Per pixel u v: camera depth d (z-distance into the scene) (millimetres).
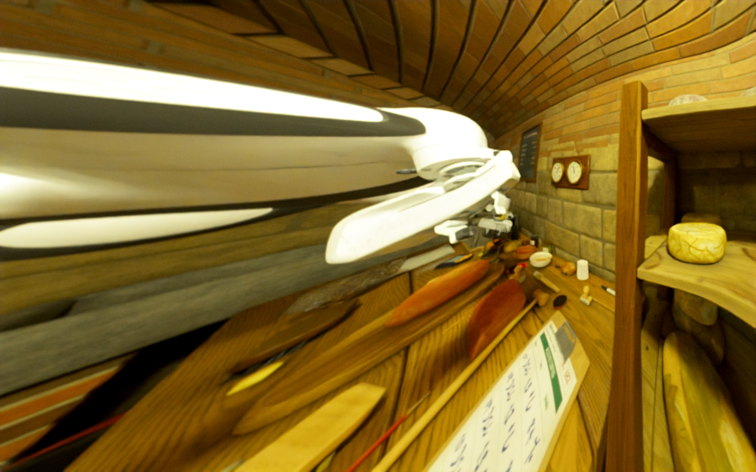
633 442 264
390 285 818
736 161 537
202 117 217
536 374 413
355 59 1573
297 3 1254
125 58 1407
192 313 1239
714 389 317
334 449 430
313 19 1328
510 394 402
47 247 471
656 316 471
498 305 501
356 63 1622
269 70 1520
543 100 1247
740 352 425
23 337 1155
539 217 1174
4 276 1328
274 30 1550
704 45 615
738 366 403
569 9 675
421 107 1772
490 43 952
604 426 369
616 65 851
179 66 1439
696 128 347
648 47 713
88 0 1410
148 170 230
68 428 1412
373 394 451
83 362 1191
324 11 1232
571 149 1028
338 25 1292
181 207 262
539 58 930
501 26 847
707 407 302
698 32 591
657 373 366
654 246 410
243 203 266
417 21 1030
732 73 567
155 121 213
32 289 1342
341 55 1581
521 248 934
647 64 787
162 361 1447
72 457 997
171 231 494
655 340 410
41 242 469
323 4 1189
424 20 1006
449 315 584
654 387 352
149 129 213
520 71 1059
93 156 219
